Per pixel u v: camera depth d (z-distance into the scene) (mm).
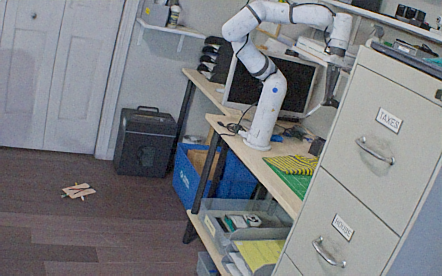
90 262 1940
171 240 2309
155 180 2893
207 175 1960
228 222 2226
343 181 1096
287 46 2537
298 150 1964
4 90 2512
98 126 2907
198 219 2210
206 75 2818
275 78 1747
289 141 2048
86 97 2757
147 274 1988
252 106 1986
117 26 2629
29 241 1926
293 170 1661
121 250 2099
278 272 1311
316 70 2116
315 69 2113
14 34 2393
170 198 2729
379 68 1010
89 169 2766
